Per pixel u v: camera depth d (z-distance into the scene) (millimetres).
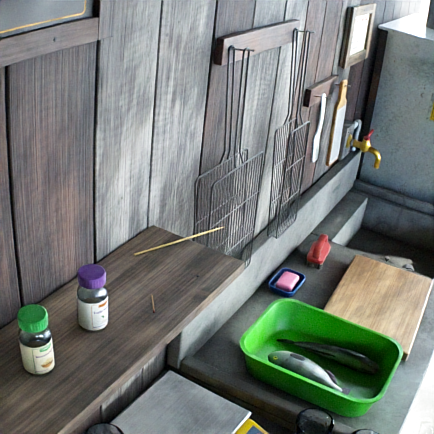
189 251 1054
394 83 2155
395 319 1575
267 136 1502
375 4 1916
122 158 968
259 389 1302
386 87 2179
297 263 1838
